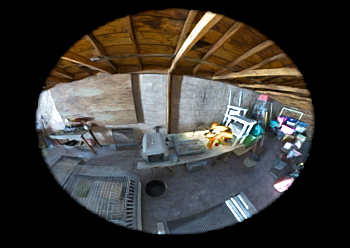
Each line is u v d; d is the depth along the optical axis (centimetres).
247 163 132.8
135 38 57.7
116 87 127.3
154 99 166.2
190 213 59.2
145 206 66.9
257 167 125.5
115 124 167.0
